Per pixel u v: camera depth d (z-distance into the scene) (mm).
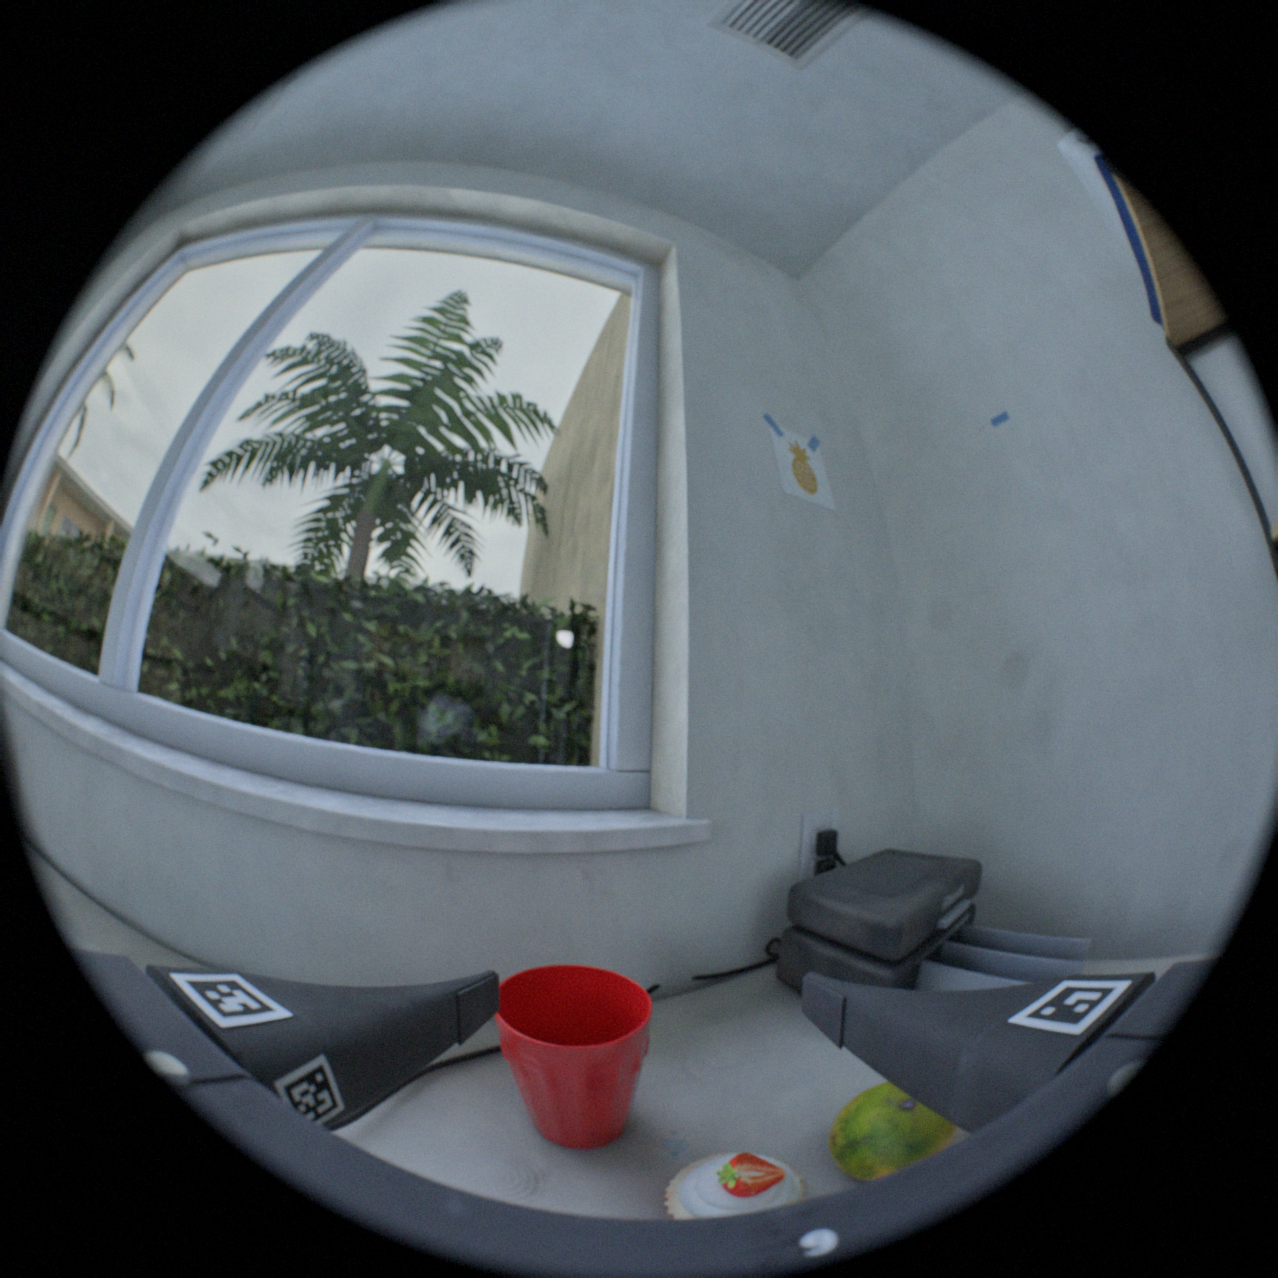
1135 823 196
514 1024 161
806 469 603
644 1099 155
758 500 532
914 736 580
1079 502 329
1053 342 306
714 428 533
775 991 301
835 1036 66
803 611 519
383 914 245
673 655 458
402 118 276
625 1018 179
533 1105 111
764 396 613
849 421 735
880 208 567
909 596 628
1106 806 248
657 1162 90
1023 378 382
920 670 591
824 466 633
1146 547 230
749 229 769
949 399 533
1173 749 169
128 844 114
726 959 363
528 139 465
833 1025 69
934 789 521
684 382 534
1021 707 411
